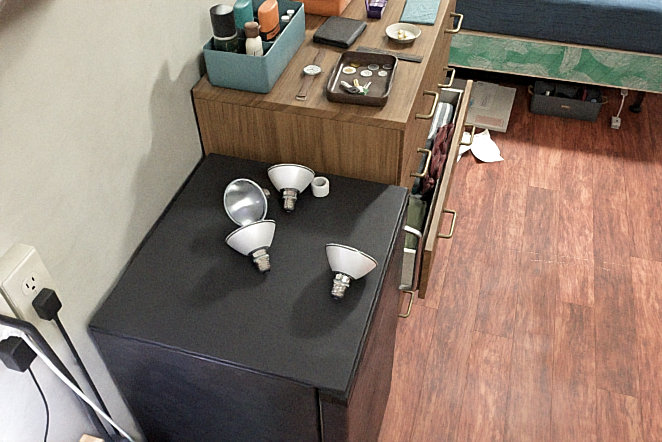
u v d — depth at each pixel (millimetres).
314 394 930
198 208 1183
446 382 1835
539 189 2454
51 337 970
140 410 1175
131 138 1083
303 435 1037
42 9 817
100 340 1011
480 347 1922
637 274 2125
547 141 2681
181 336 968
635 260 2172
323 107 1178
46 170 885
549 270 2145
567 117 2797
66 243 961
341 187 1219
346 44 1330
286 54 1268
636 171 2524
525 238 2260
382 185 1221
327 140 1222
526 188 2460
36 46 819
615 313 2007
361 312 995
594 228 2290
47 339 961
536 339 1939
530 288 2089
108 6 951
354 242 1109
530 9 2411
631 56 2438
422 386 1827
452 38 2606
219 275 1058
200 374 990
